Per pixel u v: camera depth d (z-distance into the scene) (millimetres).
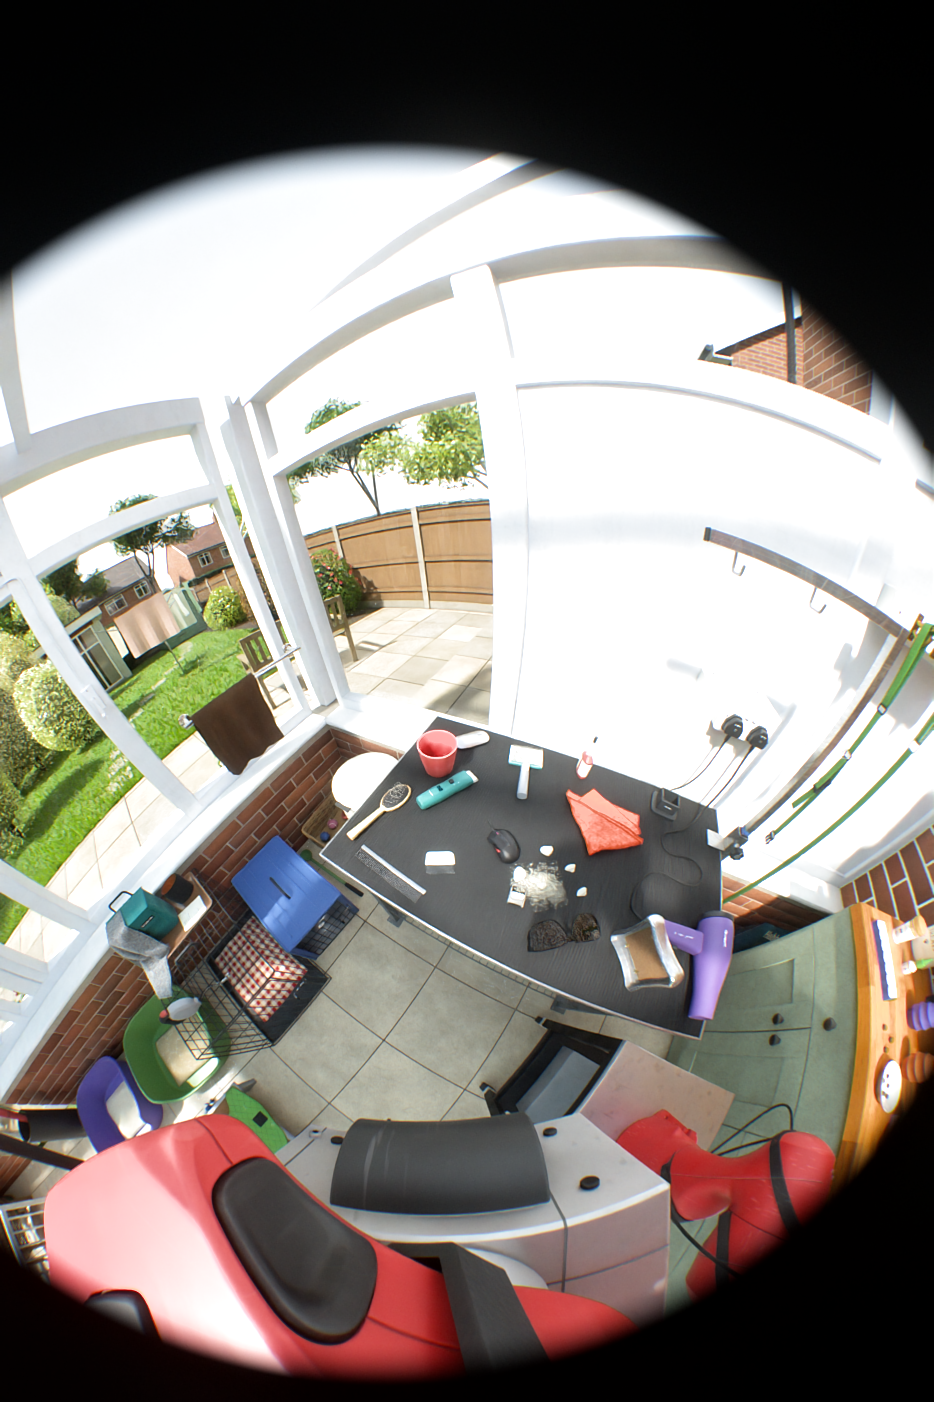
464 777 695
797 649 197
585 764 617
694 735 435
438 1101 612
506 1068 661
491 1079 641
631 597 445
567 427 258
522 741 790
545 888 495
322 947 1159
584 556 453
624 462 250
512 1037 749
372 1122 52
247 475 680
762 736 273
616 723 674
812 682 187
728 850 385
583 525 404
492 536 535
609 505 338
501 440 343
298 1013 913
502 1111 416
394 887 566
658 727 587
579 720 753
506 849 548
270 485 693
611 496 321
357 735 1368
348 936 1188
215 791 1141
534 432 302
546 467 352
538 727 869
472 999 901
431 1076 696
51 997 452
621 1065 256
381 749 1315
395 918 1156
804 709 226
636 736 652
